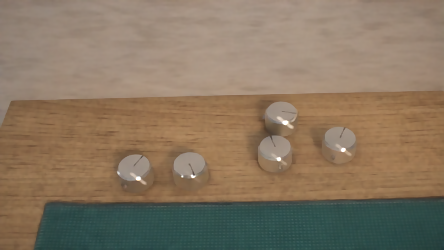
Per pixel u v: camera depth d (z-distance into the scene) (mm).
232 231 390
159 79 480
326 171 427
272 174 427
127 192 421
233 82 481
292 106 455
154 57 463
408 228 386
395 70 470
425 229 384
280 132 450
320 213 398
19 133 468
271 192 416
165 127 466
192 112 477
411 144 442
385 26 440
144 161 421
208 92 489
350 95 484
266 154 421
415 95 481
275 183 421
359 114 468
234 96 489
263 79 478
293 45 454
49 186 428
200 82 481
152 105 485
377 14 432
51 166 442
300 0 425
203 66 469
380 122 460
